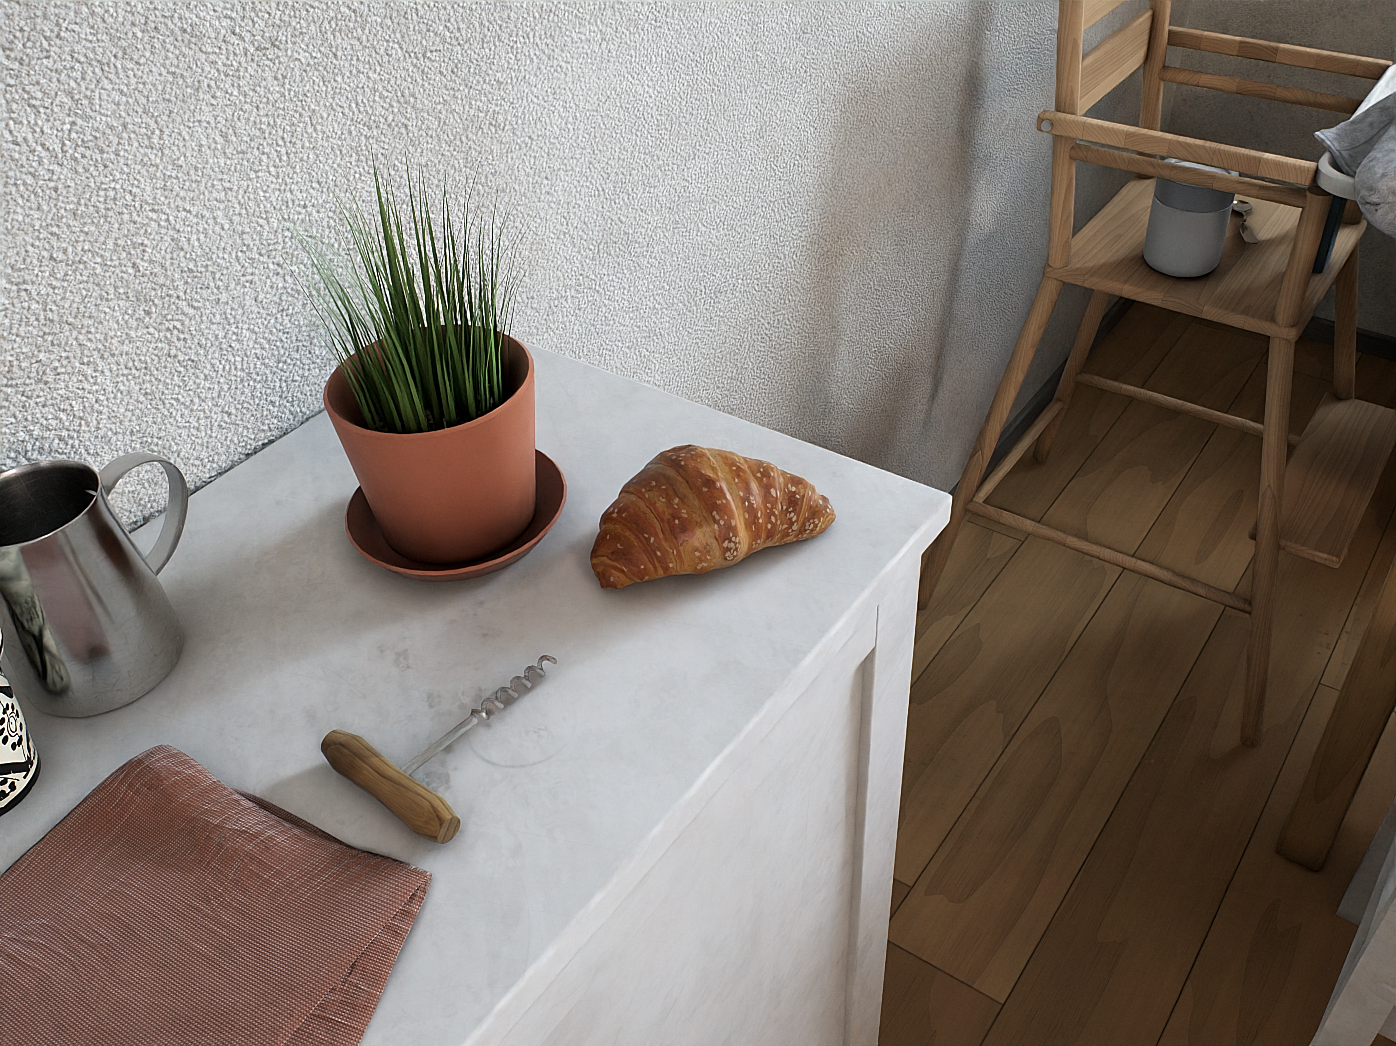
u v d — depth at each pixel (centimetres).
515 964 50.6
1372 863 135.5
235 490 77.6
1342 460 159.6
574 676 63.3
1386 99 124.3
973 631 183.6
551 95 94.1
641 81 102.3
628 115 102.4
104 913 53.1
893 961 142.3
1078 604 186.7
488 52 87.3
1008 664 177.9
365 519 73.2
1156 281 145.0
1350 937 140.8
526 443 68.1
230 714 62.5
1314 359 235.6
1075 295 223.2
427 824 54.6
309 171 78.3
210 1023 48.7
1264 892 146.2
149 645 63.2
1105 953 141.4
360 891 53.2
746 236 124.1
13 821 57.8
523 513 70.7
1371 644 126.5
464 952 51.2
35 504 63.1
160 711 63.0
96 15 63.7
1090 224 157.4
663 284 115.1
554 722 60.9
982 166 167.6
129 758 60.6
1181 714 168.7
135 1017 49.1
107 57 65.0
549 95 93.9
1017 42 163.1
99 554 59.7
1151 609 185.0
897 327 162.6
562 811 56.7
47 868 55.0
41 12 61.3
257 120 73.9
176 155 70.3
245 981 50.1
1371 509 200.1
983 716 170.6
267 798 58.2
